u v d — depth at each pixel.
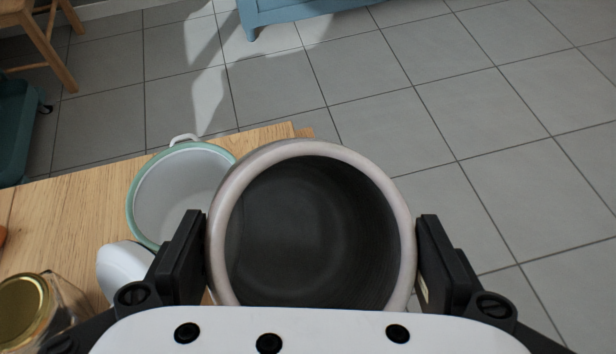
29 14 1.475
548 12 1.820
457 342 0.093
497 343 0.093
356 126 1.522
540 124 1.464
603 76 1.574
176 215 0.555
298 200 0.237
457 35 1.776
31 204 0.585
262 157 0.162
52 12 1.705
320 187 0.240
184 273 0.141
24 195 0.595
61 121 1.654
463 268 0.133
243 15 1.698
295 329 0.096
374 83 1.646
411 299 1.144
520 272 1.165
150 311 0.103
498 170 1.366
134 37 1.942
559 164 1.362
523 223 1.250
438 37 1.778
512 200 1.298
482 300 0.126
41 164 1.531
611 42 1.679
